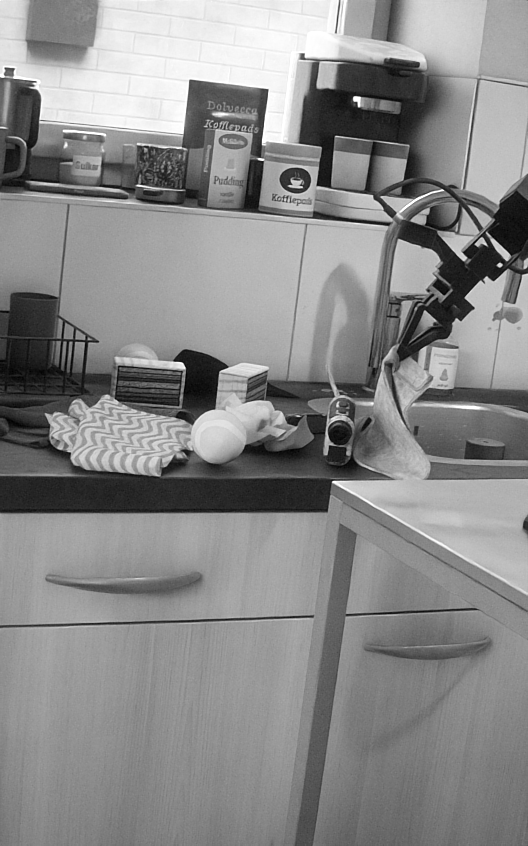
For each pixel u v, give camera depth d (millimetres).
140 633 1711
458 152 2424
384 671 1870
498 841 2028
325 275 2350
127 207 2184
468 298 2472
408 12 2603
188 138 2462
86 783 1729
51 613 1657
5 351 2160
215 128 2450
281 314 2334
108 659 1702
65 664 1680
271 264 2306
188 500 1689
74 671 1687
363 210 2361
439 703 1920
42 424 1794
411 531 1478
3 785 1684
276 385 2325
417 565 1469
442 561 1430
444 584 1424
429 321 2451
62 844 1736
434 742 1933
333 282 2359
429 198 2250
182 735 1768
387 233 2277
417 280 2423
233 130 2465
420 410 2318
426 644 1887
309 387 2343
